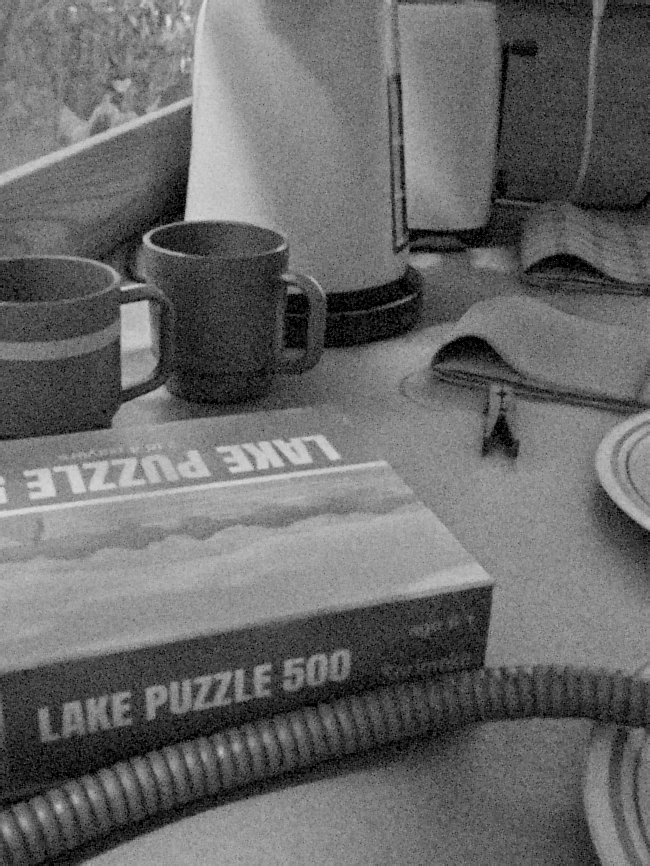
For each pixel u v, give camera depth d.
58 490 0.389
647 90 1.029
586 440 0.566
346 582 0.340
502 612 0.418
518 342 0.649
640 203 1.040
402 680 0.349
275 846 0.306
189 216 0.704
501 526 0.479
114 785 0.303
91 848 0.303
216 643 0.316
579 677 0.331
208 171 0.673
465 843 0.310
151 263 0.566
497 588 0.433
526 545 0.465
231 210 0.666
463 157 0.877
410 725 0.331
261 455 0.421
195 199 0.692
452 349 0.668
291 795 0.325
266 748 0.321
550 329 0.672
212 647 0.317
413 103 0.860
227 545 0.358
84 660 0.303
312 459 0.420
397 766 0.338
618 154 1.058
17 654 0.301
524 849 0.309
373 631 0.336
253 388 0.594
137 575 0.340
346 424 0.451
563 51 1.030
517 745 0.349
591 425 0.584
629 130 1.047
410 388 0.623
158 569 0.343
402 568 0.349
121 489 0.392
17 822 0.289
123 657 0.307
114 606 0.324
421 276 0.754
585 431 0.577
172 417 0.574
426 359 0.668
